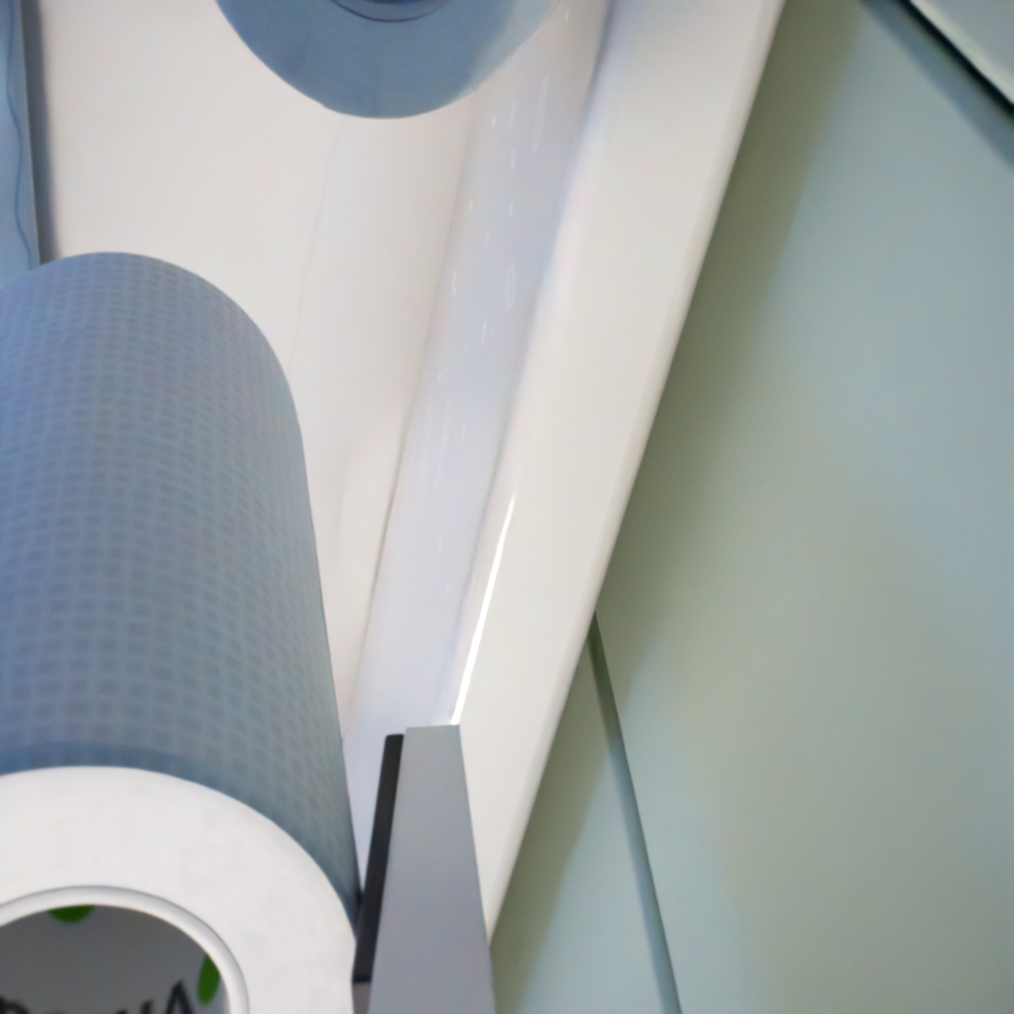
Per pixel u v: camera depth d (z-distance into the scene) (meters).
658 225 0.143
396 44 0.130
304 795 0.091
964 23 0.115
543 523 0.162
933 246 0.116
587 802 0.193
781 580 0.138
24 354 0.121
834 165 0.138
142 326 0.126
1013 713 0.097
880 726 0.115
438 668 0.181
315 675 0.106
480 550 0.165
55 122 0.204
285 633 0.104
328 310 0.228
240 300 0.224
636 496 0.189
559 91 0.150
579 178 0.140
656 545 0.178
